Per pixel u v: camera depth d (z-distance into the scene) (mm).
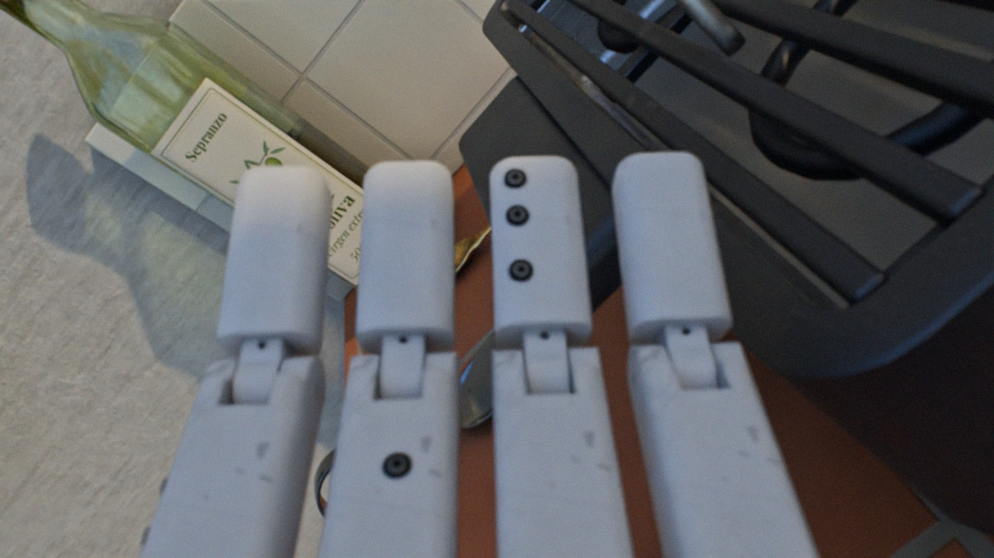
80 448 585
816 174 169
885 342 103
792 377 114
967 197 109
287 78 467
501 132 272
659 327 105
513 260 106
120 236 509
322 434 621
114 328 541
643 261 107
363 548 80
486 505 286
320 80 471
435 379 97
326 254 115
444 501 85
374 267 106
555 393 99
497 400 96
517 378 97
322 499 322
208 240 522
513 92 286
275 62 461
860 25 149
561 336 104
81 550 634
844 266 118
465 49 478
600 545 79
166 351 558
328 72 470
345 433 92
